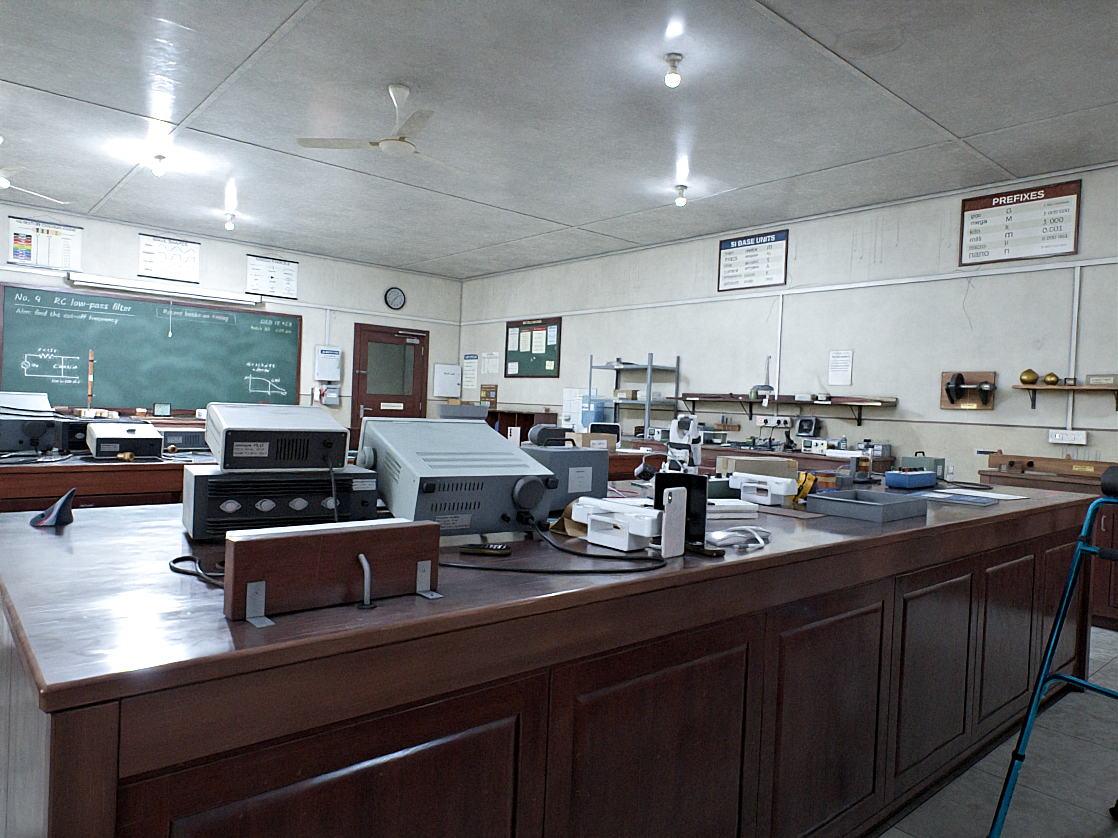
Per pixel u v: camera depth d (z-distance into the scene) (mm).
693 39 3587
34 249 7572
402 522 1176
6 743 1102
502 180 6005
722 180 5761
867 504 2191
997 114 4309
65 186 6755
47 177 6484
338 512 1598
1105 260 5015
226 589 995
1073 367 5141
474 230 7812
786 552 1645
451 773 1103
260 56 3953
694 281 7696
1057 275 5238
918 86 3990
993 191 5563
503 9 3387
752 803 1637
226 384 8838
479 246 8612
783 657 1698
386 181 6170
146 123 5049
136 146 5543
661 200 6387
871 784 2014
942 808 2274
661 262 8045
